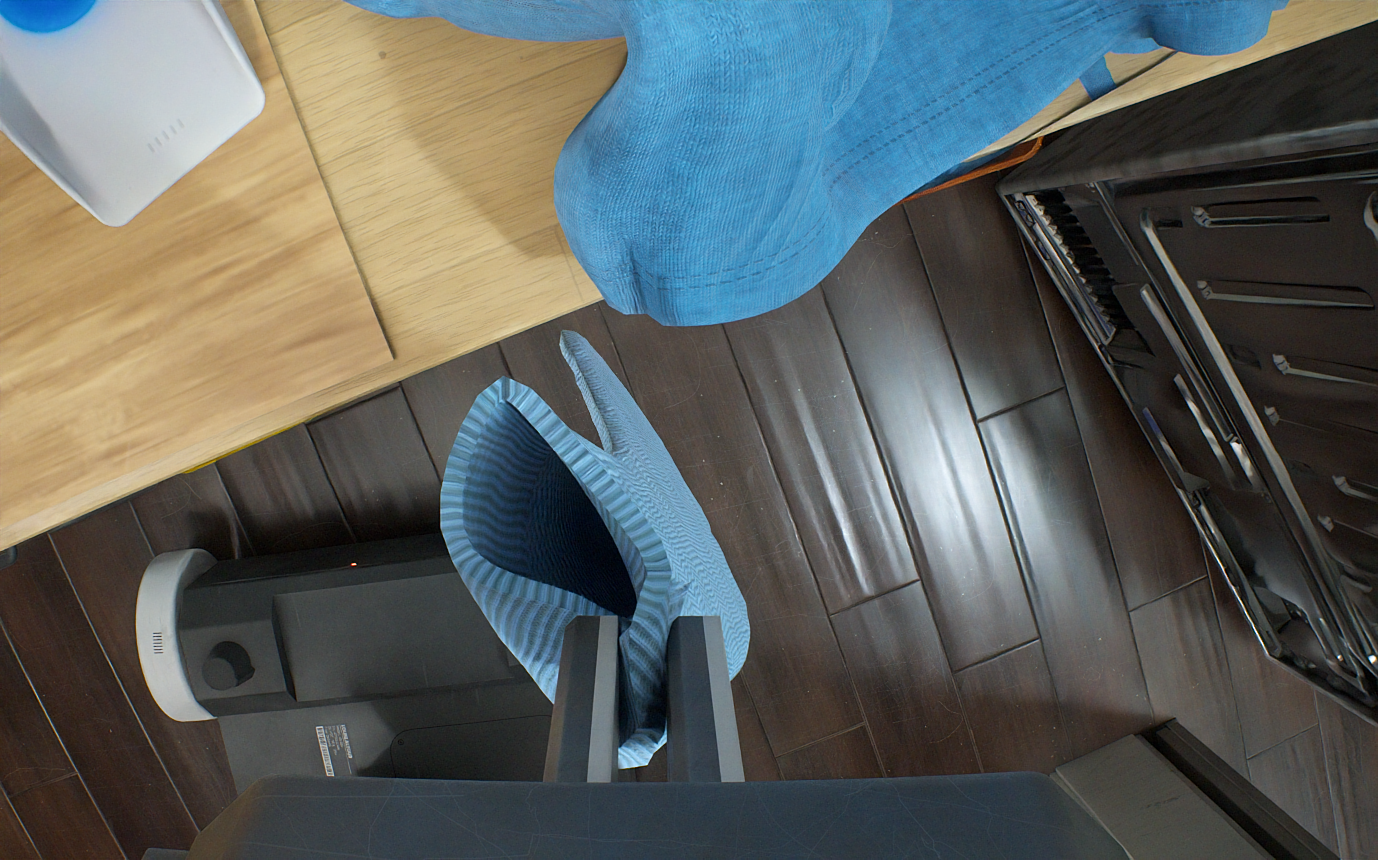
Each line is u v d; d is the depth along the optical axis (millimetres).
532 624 184
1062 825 109
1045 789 115
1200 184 801
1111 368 1234
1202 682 1370
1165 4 267
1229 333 905
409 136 298
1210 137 752
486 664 1112
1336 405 800
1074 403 1291
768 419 1276
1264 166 714
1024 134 307
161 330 301
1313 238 691
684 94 224
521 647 190
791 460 1286
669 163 240
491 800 113
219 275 300
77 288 298
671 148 237
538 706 1146
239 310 302
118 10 279
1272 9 272
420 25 293
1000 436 1294
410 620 1100
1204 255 859
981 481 1303
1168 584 1341
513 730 1150
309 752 1144
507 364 1250
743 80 222
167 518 1261
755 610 1317
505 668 1114
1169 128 866
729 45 219
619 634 183
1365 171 596
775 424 1278
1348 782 1415
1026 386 1285
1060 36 289
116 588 1273
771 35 219
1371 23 720
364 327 305
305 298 302
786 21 221
